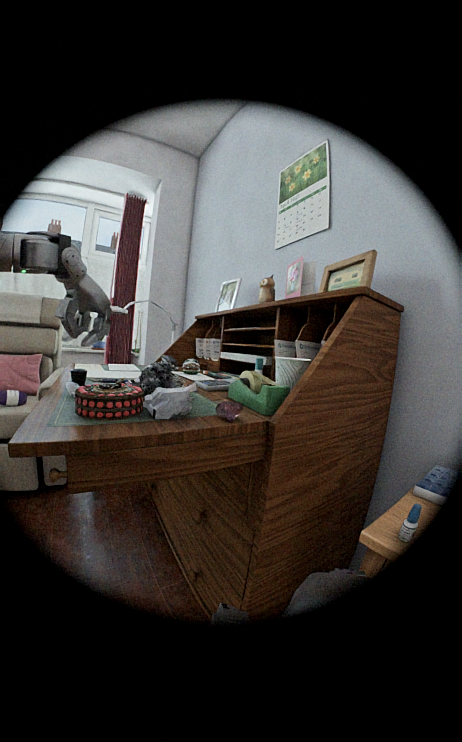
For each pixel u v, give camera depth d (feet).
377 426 1.885
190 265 6.663
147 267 6.827
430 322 1.766
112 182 6.254
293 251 3.201
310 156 2.855
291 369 1.529
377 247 2.171
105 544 2.788
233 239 4.634
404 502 1.231
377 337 1.719
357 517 1.946
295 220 3.134
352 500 1.829
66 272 1.184
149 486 3.220
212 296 5.345
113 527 3.133
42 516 3.006
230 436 1.174
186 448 1.051
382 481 2.040
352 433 1.668
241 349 3.536
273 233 3.578
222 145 5.274
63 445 0.793
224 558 1.613
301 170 3.014
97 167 5.511
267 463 1.280
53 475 0.787
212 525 1.795
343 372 1.514
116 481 0.903
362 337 1.599
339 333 1.449
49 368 4.760
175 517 2.562
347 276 2.053
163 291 6.576
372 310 1.643
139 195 6.964
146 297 6.676
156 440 0.976
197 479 2.070
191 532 2.156
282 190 3.364
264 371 3.505
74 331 1.367
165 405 1.145
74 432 0.882
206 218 5.854
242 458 1.227
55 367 5.015
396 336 1.907
